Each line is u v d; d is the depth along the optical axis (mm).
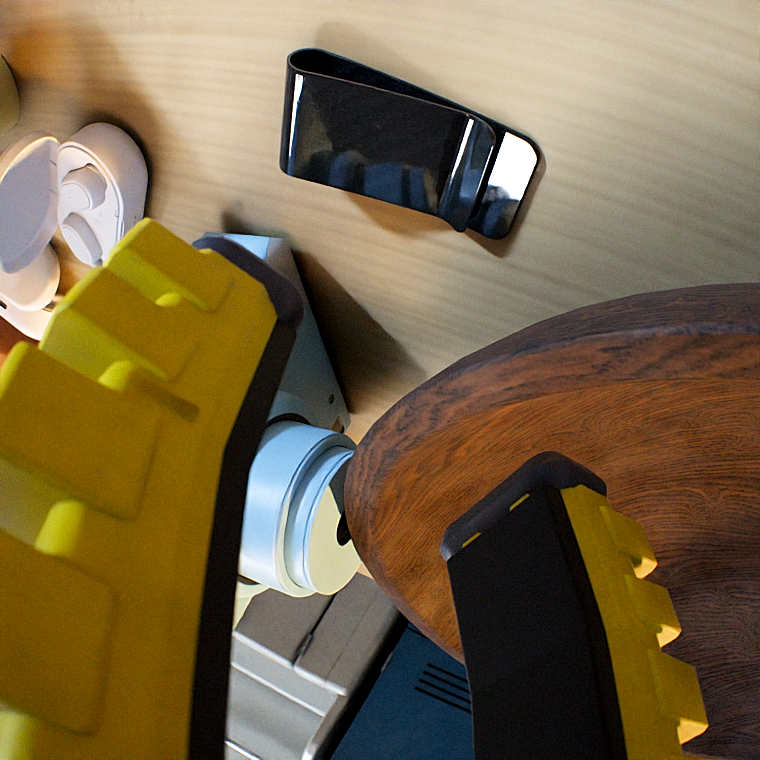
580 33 126
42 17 197
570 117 144
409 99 155
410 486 179
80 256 257
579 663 62
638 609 68
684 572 227
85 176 218
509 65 142
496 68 144
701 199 141
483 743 65
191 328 51
